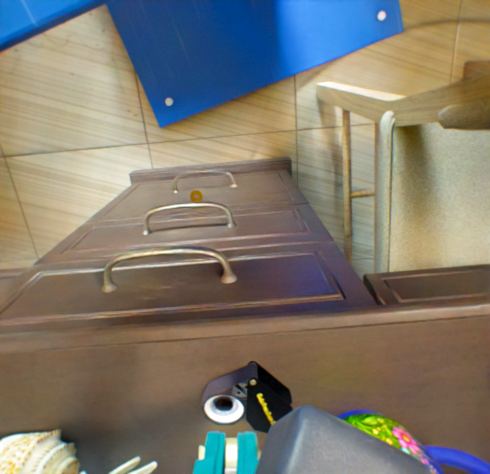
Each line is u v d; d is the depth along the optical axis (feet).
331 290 1.061
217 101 2.870
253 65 2.769
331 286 1.078
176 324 0.858
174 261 1.367
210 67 2.771
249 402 0.838
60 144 3.032
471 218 1.639
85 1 0.486
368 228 3.369
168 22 2.647
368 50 2.777
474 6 2.668
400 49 2.776
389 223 1.681
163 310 1.046
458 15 2.693
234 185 2.430
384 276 1.121
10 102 2.896
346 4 2.614
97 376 0.876
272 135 3.027
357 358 0.862
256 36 2.690
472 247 1.690
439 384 0.899
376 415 0.884
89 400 0.907
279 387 0.889
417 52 2.786
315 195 3.237
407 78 2.859
